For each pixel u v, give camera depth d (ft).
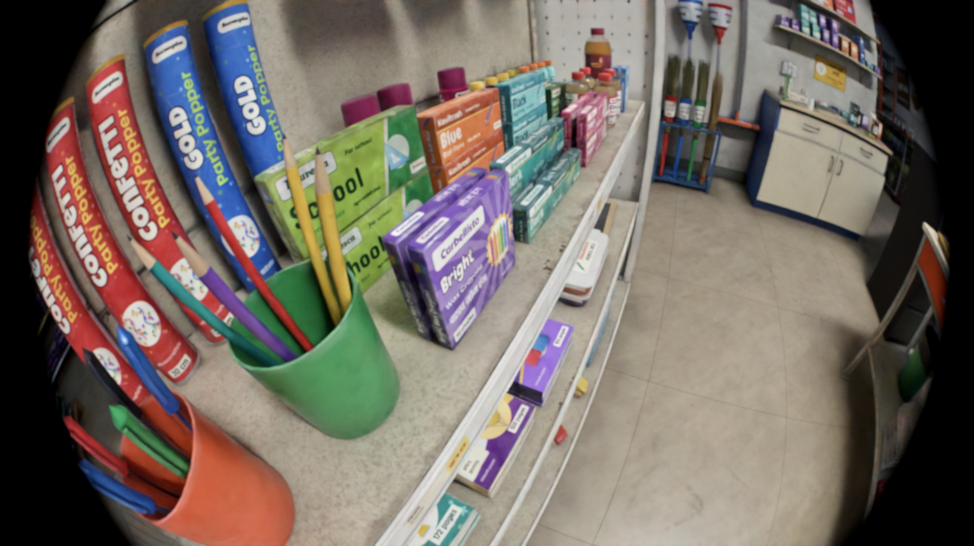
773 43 4.475
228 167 0.793
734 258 4.832
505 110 1.557
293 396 0.466
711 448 2.625
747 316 3.857
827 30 2.997
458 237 0.689
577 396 2.871
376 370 0.590
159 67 0.470
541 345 1.837
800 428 2.383
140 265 0.700
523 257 1.051
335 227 0.430
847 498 1.233
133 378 0.551
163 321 0.668
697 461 2.563
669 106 6.166
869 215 3.933
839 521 1.052
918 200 1.692
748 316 3.853
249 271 0.533
